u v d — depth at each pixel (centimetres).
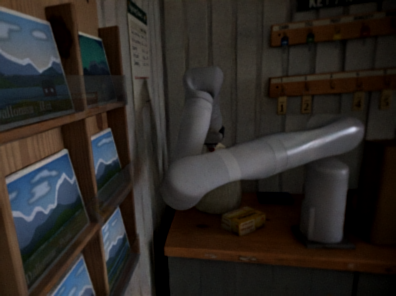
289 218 94.3
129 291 71.4
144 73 84.3
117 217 55.6
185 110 71.6
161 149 110.8
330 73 98.4
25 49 28.8
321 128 67.5
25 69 28.2
